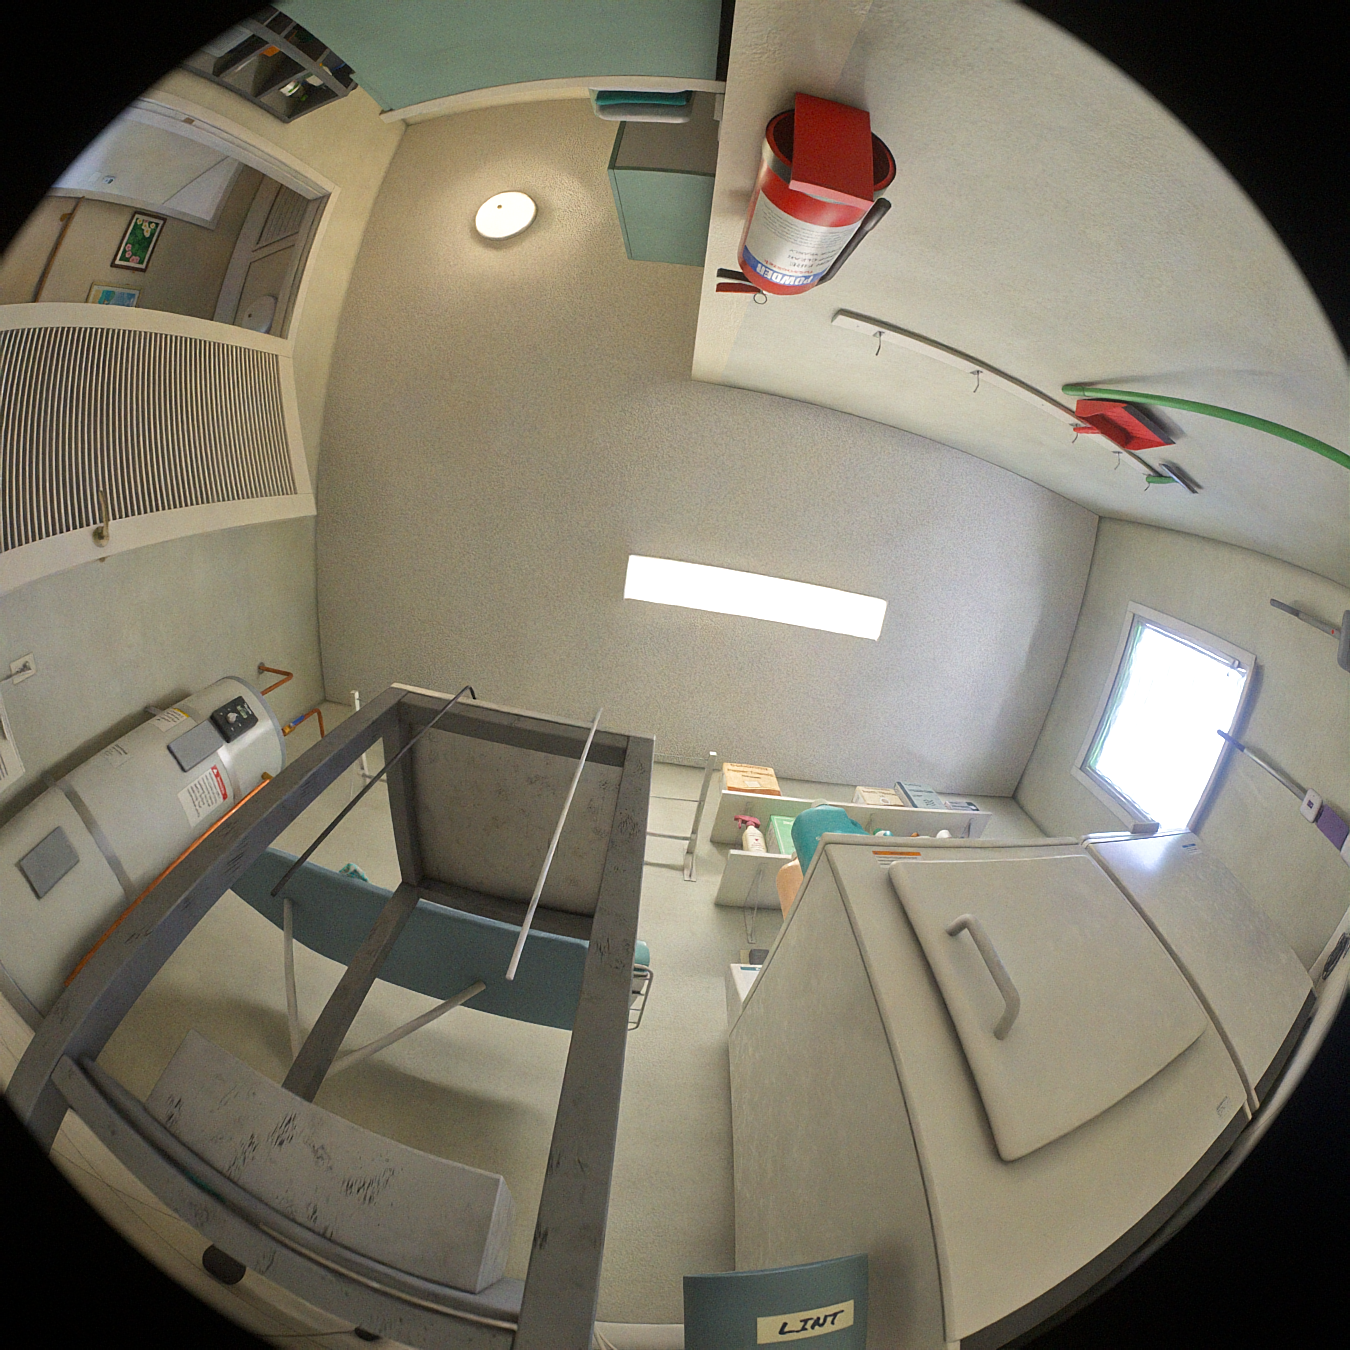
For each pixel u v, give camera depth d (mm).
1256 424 205
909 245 508
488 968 868
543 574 2177
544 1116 787
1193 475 687
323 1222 93
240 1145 113
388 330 1766
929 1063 348
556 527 2099
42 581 580
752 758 2441
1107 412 717
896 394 1371
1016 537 1942
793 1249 301
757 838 1603
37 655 593
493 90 318
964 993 402
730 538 2074
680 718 2385
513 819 691
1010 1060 297
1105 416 752
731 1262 433
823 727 2360
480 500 2069
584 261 1646
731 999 1044
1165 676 1404
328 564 2203
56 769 675
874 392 1428
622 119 445
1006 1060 299
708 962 1327
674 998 1187
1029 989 386
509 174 1435
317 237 1233
